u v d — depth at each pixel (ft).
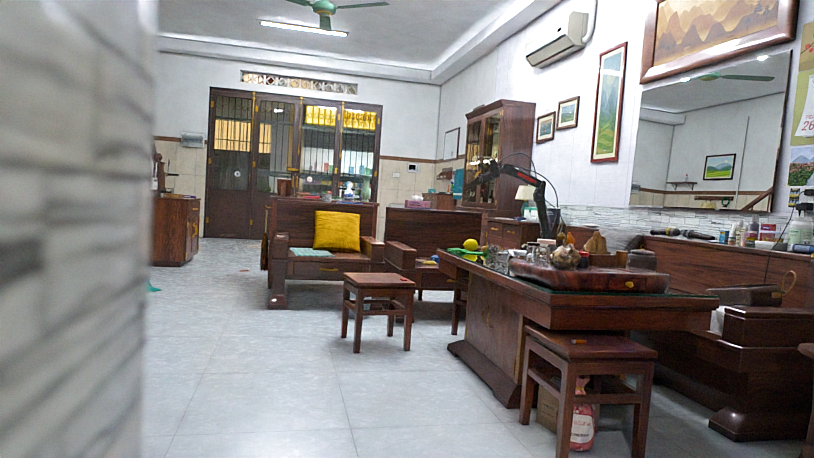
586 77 14.579
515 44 19.419
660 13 11.697
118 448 0.694
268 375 7.669
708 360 6.938
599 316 6.128
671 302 6.284
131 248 0.705
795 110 8.455
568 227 13.702
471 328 9.136
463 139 24.844
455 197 24.618
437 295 15.069
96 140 0.558
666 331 7.721
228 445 5.515
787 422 6.637
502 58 20.569
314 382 7.511
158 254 16.772
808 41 8.298
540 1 16.325
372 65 27.245
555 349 5.751
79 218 0.523
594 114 13.985
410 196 29.129
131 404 0.745
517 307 6.833
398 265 11.701
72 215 0.506
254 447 5.509
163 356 8.194
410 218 13.361
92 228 0.560
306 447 5.585
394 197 28.922
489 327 8.342
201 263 18.155
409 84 28.645
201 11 21.632
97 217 0.573
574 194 14.875
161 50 25.563
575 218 14.746
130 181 0.685
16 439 0.420
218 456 5.277
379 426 6.215
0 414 0.393
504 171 10.131
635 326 6.253
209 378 7.392
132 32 0.660
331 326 10.742
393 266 12.060
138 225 0.733
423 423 6.381
